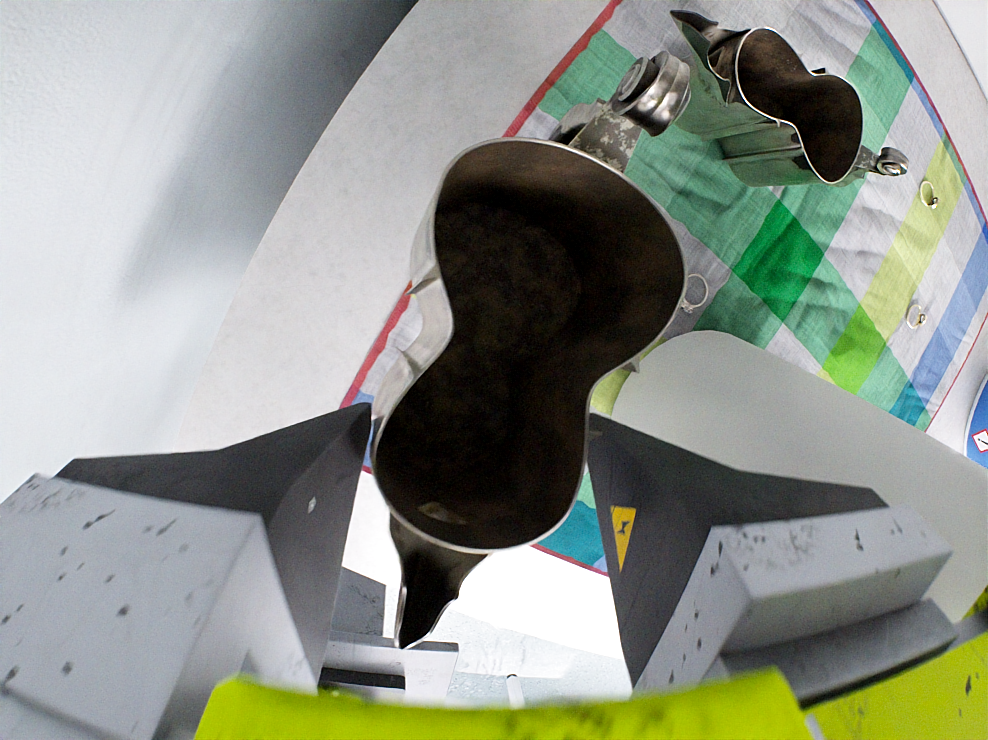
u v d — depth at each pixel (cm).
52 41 9.6
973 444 34.6
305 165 20.3
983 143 25.0
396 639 9.4
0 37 7.4
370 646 34.1
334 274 22.3
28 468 21.3
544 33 19.8
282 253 21.5
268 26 23.4
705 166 22.9
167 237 28.8
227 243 41.9
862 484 11.6
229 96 25.2
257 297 22.0
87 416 28.2
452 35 19.3
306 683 5.6
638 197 9.4
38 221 14.5
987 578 6.8
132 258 25.3
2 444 17.6
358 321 23.3
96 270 21.6
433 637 151.2
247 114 29.4
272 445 7.0
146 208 23.8
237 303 21.9
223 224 38.1
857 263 26.5
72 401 25.0
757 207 24.1
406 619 10.0
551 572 30.7
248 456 6.3
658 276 10.7
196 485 5.2
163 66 17.0
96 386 28.0
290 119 37.9
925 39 21.5
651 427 22.3
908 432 12.6
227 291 50.5
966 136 24.6
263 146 36.1
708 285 25.3
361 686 33.8
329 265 22.1
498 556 29.5
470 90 20.3
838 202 24.8
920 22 21.0
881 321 28.5
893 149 15.6
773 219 24.5
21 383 18.0
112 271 23.5
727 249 24.7
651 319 10.3
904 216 25.9
